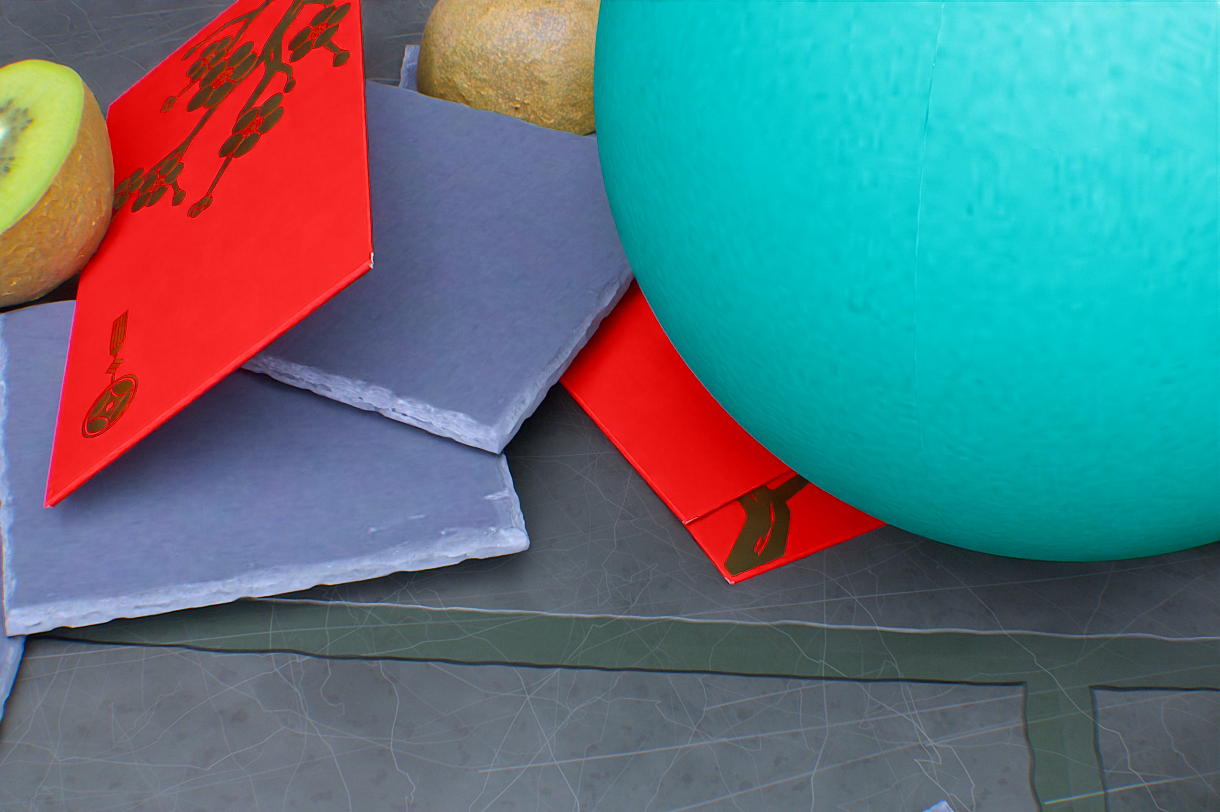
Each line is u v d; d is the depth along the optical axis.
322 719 0.383
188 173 0.456
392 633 0.399
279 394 0.430
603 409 0.436
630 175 0.357
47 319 0.449
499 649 0.397
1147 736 0.384
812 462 0.363
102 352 0.423
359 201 0.390
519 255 0.452
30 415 0.426
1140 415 0.319
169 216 0.447
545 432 0.442
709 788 0.374
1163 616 0.407
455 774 0.375
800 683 0.392
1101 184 0.299
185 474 0.412
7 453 0.417
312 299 0.375
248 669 0.392
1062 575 0.415
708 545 0.416
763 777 0.376
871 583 0.412
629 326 0.452
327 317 0.437
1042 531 0.350
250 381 0.433
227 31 0.504
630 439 0.432
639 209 0.358
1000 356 0.316
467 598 0.407
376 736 0.381
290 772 0.374
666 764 0.378
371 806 0.369
